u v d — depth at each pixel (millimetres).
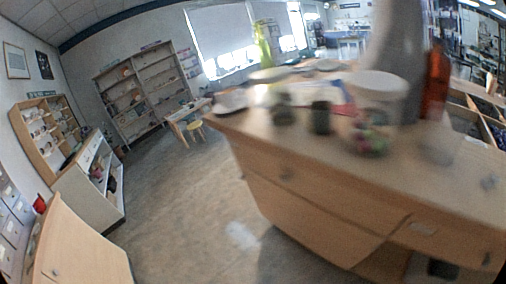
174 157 2204
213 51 4133
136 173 2116
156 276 787
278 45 2599
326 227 461
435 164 161
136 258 923
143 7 2506
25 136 434
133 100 2915
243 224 1109
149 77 3190
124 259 772
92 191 1032
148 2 2529
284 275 713
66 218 464
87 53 2012
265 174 588
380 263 480
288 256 815
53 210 373
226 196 1389
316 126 338
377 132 267
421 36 158
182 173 1838
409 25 162
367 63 285
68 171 836
